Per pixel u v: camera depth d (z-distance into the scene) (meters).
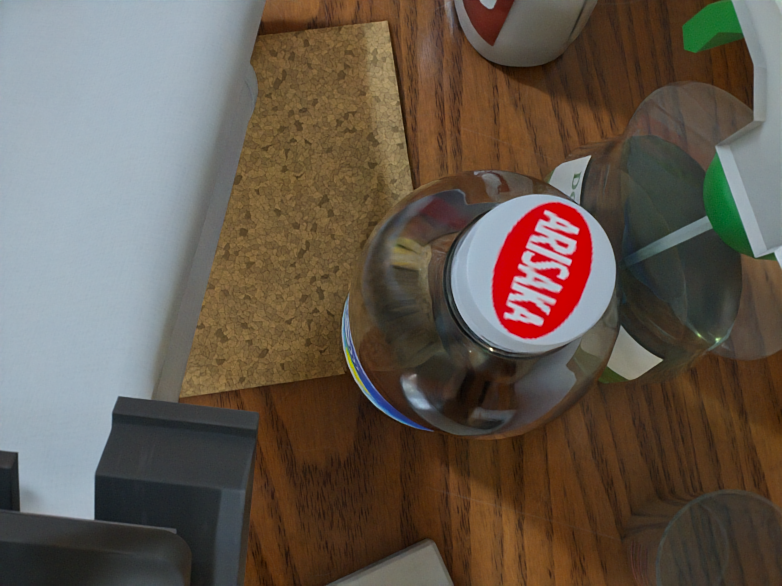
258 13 0.382
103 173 0.330
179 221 0.313
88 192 0.328
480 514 0.453
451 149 0.469
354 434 0.453
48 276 0.313
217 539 0.195
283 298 0.453
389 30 0.472
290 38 0.465
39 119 0.358
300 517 0.448
